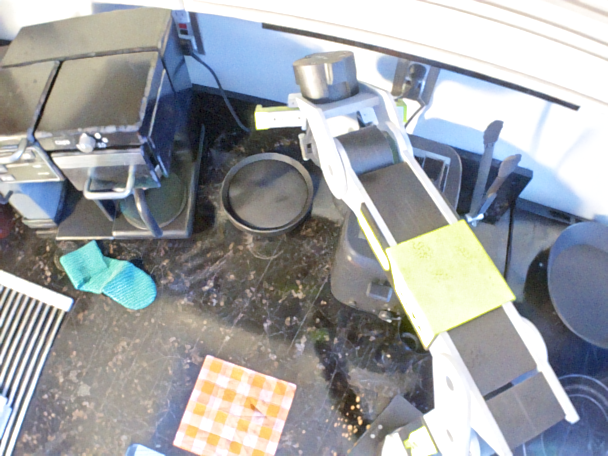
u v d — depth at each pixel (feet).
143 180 2.070
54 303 2.494
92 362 2.369
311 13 0.886
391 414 2.210
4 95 1.836
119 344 2.420
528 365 0.893
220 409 2.267
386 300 1.995
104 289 2.485
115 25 2.045
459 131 2.514
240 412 2.263
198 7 0.953
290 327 2.475
